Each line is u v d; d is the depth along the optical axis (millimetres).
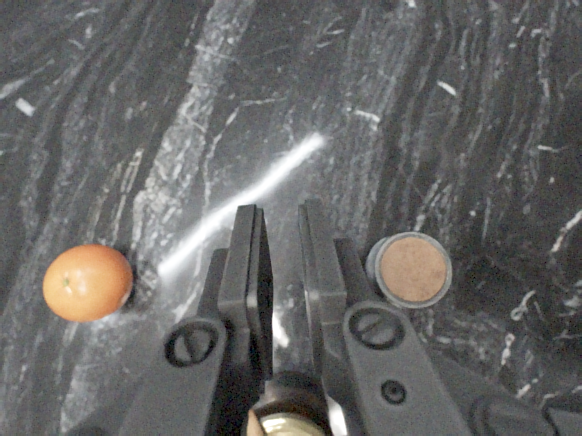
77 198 337
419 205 325
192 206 331
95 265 267
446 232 319
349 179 332
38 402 300
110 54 368
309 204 86
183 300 313
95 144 348
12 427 296
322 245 71
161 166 341
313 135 342
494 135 336
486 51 355
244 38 367
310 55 361
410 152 336
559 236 315
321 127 344
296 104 350
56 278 259
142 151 344
